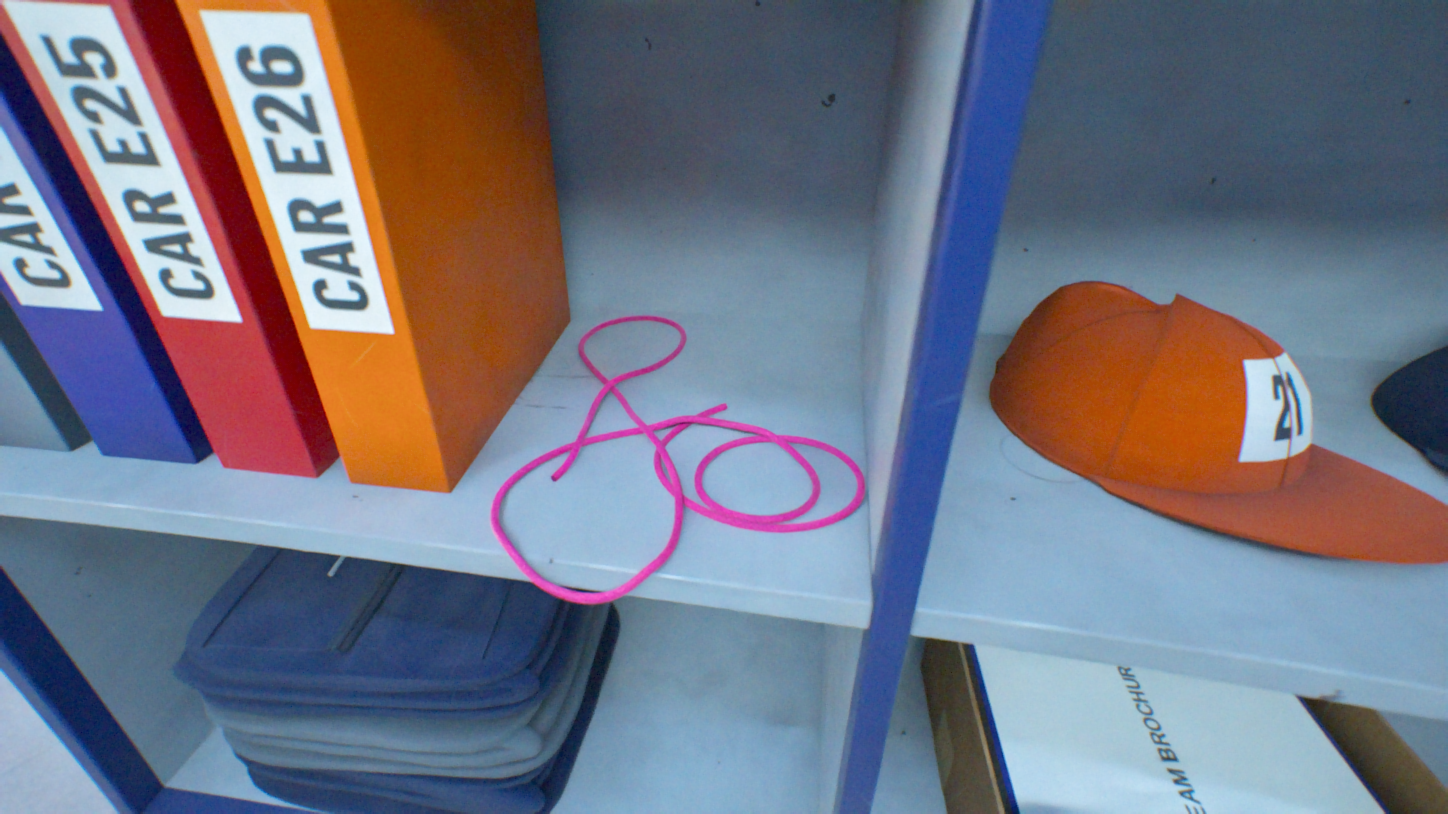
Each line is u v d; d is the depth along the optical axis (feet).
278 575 1.982
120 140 1.101
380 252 1.123
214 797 2.128
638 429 1.559
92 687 1.914
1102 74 1.646
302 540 1.323
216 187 1.138
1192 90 1.632
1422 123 1.599
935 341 0.865
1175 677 2.091
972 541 1.260
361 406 1.302
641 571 1.182
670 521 1.312
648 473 1.443
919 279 0.934
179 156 1.098
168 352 1.321
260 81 1.007
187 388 1.361
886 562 1.067
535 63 1.691
